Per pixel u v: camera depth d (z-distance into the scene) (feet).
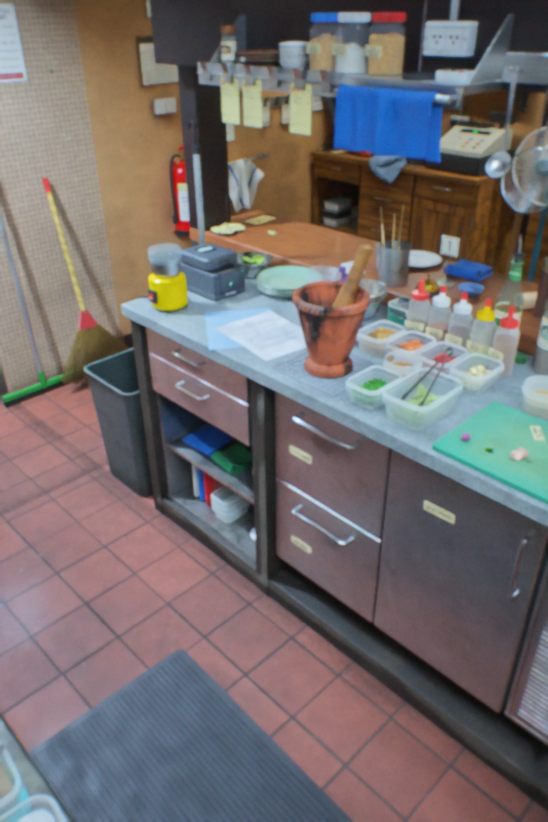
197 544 8.308
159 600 7.529
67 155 10.824
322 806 5.566
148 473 8.917
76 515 8.804
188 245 13.237
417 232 13.399
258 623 7.235
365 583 6.279
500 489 4.493
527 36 4.869
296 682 6.600
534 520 4.599
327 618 6.953
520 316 5.912
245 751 5.983
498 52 4.906
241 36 6.739
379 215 13.914
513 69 4.827
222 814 5.510
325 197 15.348
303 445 6.174
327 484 6.132
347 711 6.324
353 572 6.352
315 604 7.117
